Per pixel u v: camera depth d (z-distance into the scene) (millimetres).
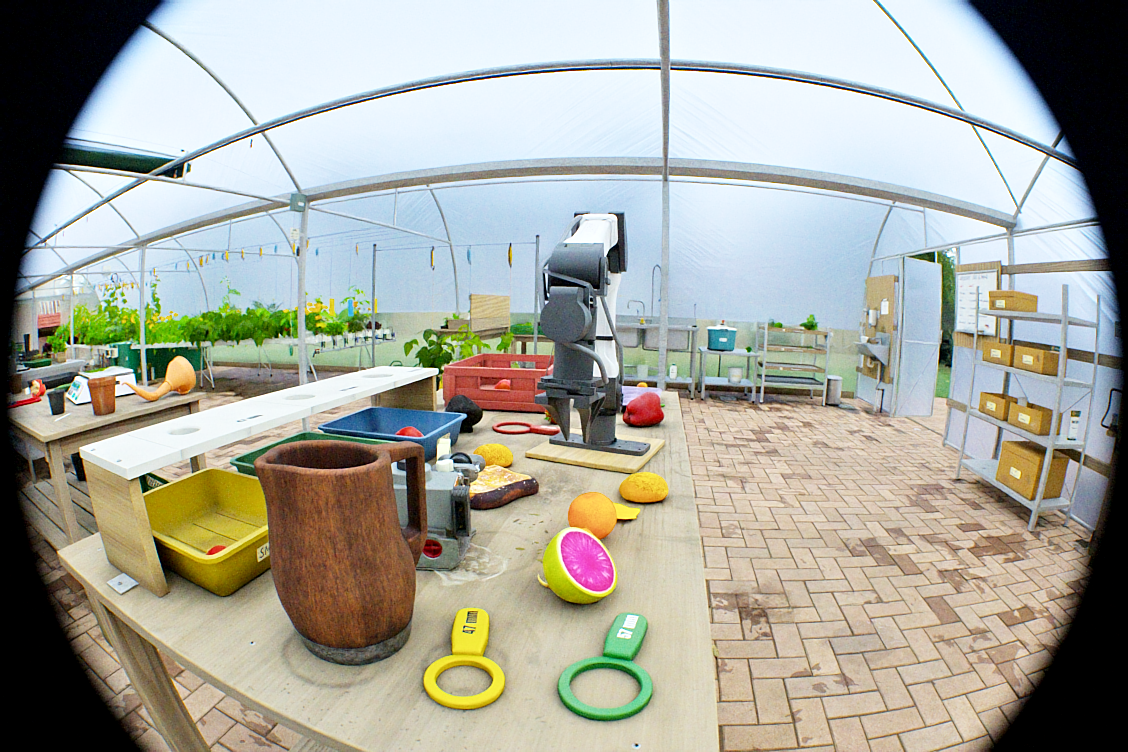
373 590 340
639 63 1533
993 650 1107
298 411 625
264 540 459
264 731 933
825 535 2312
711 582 1951
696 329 5992
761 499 2872
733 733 1082
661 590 498
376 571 345
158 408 1346
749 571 2021
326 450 406
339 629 327
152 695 422
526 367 6963
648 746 279
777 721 1099
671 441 1104
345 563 328
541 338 6473
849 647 1385
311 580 319
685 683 347
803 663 1349
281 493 317
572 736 292
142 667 422
